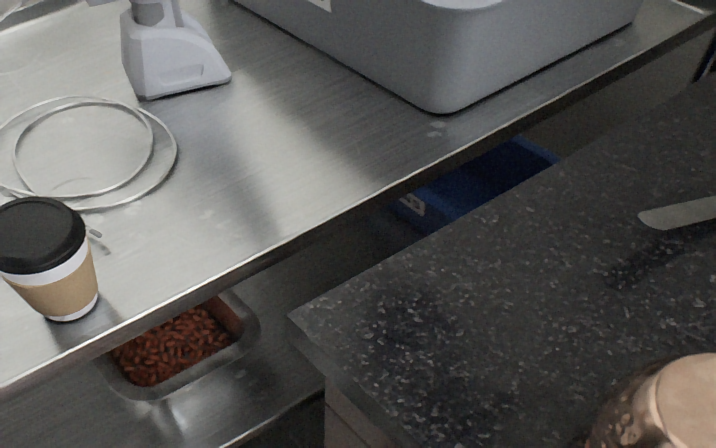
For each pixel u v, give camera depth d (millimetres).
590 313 451
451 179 1014
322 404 1133
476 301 470
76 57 795
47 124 715
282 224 579
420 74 622
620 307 451
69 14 865
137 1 663
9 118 730
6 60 809
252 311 831
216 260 561
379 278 495
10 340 531
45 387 861
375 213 992
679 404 317
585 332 442
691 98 581
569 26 641
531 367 431
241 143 656
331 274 927
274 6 762
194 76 714
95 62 783
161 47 684
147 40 677
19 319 545
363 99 679
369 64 679
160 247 579
